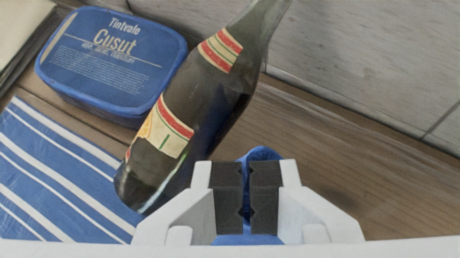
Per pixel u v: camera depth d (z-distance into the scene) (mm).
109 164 412
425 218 360
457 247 64
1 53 456
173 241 81
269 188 101
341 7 297
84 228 386
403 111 376
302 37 359
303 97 427
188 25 447
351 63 354
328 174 389
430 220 359
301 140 406
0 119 450
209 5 390
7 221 395
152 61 398
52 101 455
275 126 416
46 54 417
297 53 386
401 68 322
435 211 362
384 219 364
